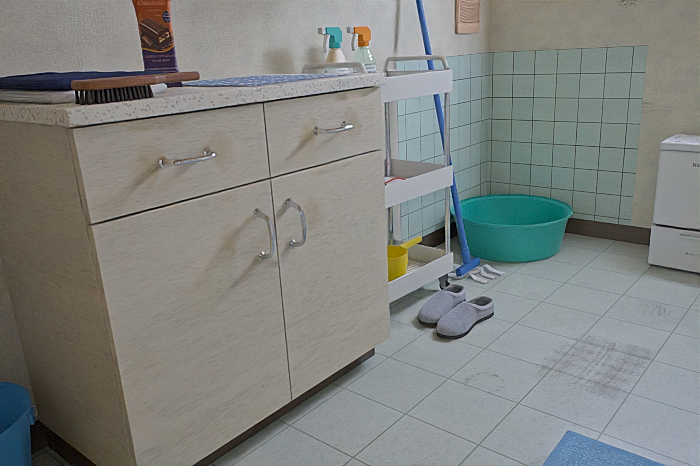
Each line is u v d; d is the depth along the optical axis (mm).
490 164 2903
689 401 1476
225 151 1168
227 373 1261
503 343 1795
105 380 1111
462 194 2772
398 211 2404
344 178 1451
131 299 1063
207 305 1193
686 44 2260
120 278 1040
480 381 1604
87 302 1071
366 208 1536
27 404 1177
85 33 1362
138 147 1028
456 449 1346
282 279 1343
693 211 2168
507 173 2859
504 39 2698
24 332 1324
